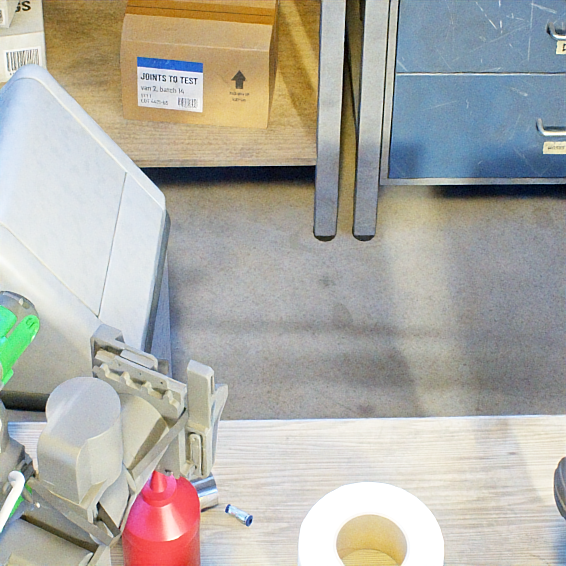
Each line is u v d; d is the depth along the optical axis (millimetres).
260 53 3177
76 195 2235
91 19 3522
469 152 3224
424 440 1917
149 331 2277
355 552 1809
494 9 3026
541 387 3092
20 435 1911
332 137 3190
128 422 1320
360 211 3302
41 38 3330
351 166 3499
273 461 1893
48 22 3514
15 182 2137
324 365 3122
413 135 3195
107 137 2354
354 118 3382
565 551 1812
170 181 3459
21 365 2168
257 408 3048
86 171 2277
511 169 3252
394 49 3080
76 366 2161
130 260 2278
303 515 1842
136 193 2357
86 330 2139
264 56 3180
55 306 2112
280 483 1872
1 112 2250
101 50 3450
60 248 2159
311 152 3243
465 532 1829
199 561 1647
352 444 1911
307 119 3310
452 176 3259
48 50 3449
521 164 3246
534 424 1935
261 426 1927
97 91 3360
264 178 3469
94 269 2201
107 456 1241
